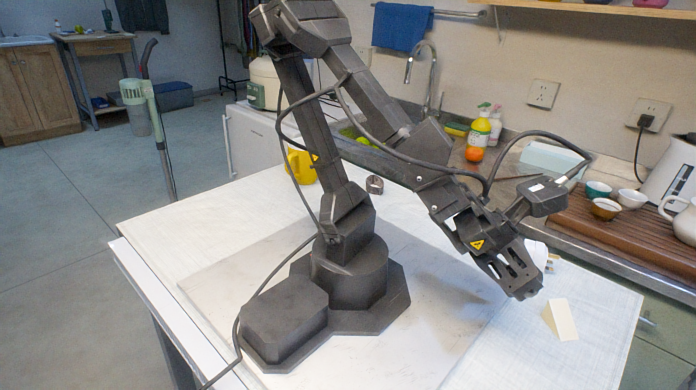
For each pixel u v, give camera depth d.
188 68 4.437
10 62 2.915
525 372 0.507
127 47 3.455
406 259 0.682
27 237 2.101
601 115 1.206
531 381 0.495
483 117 1.288
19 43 2.904
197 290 0.591
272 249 0.689
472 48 1.416
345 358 0.497
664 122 1.104
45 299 1.716
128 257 0.677
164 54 4.173
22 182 2.631
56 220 2.255
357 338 0.525
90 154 3.078
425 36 1.530
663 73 1.068
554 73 1.256
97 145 3.241
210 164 3.018
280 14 0.416
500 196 1.068
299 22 0.406
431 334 0.537
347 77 0.428
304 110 0.496
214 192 0.889
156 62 4.141
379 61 1.731
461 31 1.422
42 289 1.768
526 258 0.435
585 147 1.269
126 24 3.725
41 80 3.106
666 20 1.026
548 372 0.508
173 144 3.336
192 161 3.051
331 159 0.524
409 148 0.423
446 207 0.425
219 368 0.494
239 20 4.146
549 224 0.933
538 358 0.527
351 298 0.545
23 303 1.690
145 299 0.628
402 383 0.469
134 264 0.662
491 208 1.007
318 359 0.493
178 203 0.839
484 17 1.343
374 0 1.637
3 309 1.655
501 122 1.438
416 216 0.837
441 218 0.430
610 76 1.154
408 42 1.512
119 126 3.660
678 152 0.953
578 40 1.179
